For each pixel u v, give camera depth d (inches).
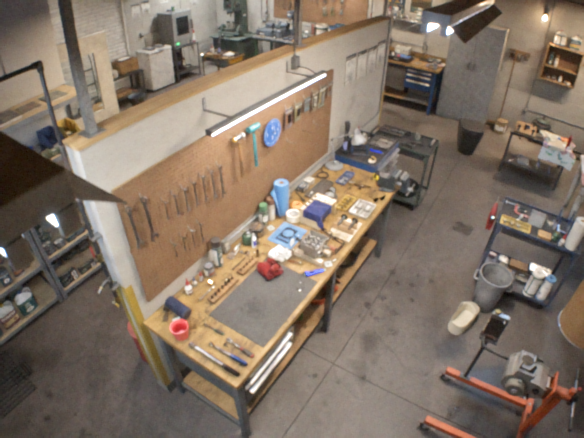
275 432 105.58
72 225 17.26
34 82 117.43
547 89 243.85
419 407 111.53
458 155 234.91
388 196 136.12
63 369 116.62
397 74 301.78
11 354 118.39
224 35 338.92
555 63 227.64
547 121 244.91
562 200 200.20
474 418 107.59
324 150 146.88
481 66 246.16
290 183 134.85
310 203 122.82
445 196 199.56
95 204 69.90
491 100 264.86
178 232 92.48
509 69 252.27
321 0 300.20
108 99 173.12
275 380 119.03
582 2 201.56
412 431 105.49
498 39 230.39
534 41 232.46
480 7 68.05
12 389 107.56
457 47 248.42
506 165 227.91
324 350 128.10
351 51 138.76
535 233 127.79
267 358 91.03
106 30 270.01
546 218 133.67
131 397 111.49
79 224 17.60
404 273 156.34
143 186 77.93
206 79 87.47
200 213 97.27
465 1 65.77
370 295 147.20
